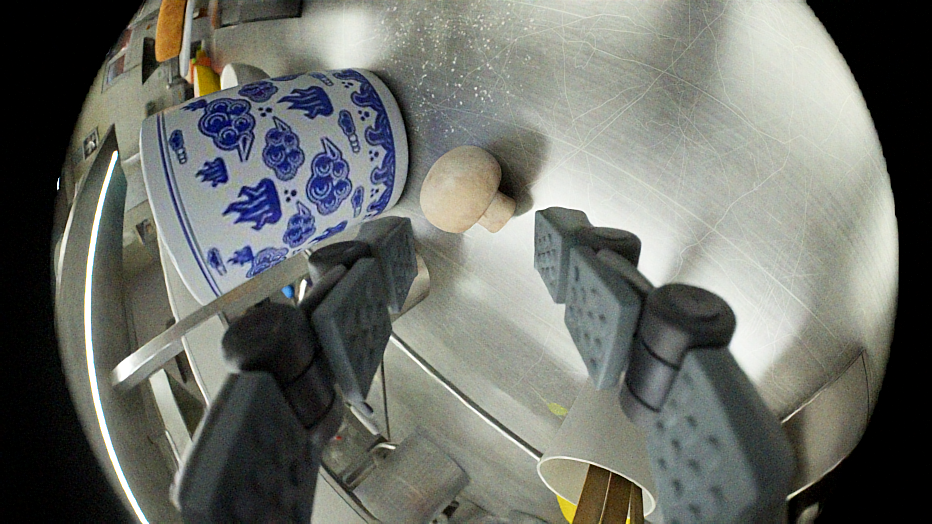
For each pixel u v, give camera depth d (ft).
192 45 1.743
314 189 0.458
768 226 0.271
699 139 0.291
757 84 0.205
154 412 5.951
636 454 0.322
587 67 0.336
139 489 0.316
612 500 0.270
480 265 0.649
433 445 1.601
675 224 0.363
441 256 0.717
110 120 4.562
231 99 0.334
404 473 1.439
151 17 3.151
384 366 1.410
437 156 0.579
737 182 0.281
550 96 0.390
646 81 0.299
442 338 0.900
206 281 0.358
